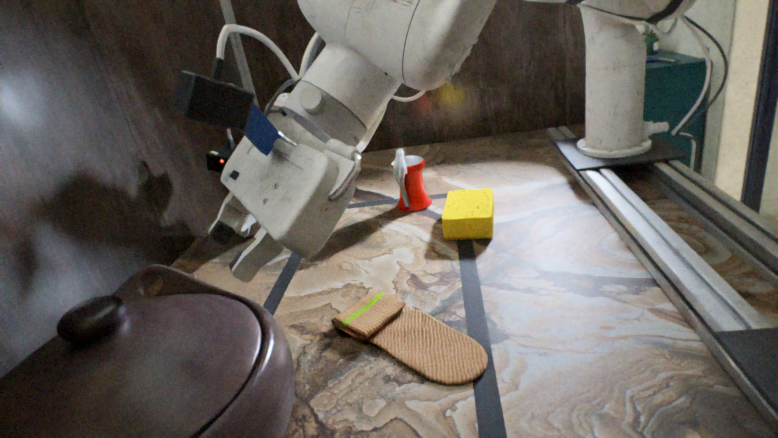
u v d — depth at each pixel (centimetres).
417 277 66.9
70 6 67.5
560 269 62.9
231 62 117.7
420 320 56.8
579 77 116.7
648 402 41.8
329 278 70.7
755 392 39.2
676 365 45.0
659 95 190.1
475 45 115.8
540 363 48.1
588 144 88.0
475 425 42.6
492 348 51.3
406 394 47.3
